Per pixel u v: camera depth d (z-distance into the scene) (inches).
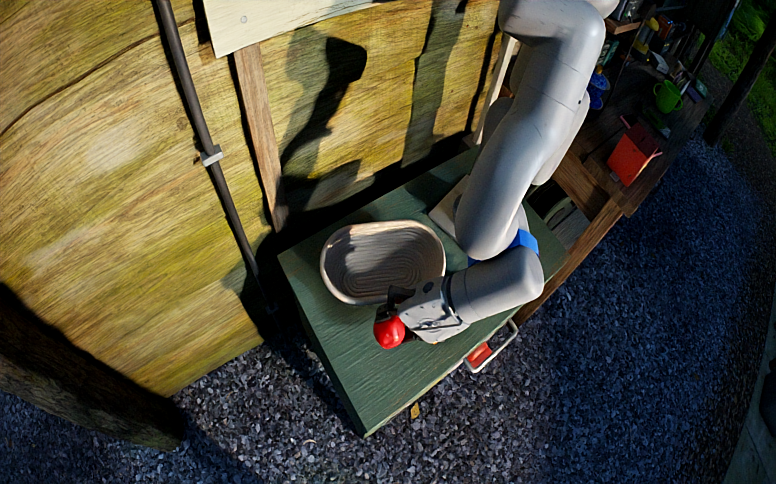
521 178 15.55
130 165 20.01
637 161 26.98
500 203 16.06
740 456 41.70
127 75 16.51
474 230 17.12
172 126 20.45
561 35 14.02
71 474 37.74
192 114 19.62
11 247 16.31
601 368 52.90
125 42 14.91
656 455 44.91
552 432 47.89
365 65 26.90
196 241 29.14
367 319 29.87
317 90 25.85
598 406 49.63
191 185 24.80
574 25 13.55
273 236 35.14
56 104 14.35
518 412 49.35
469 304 20.07
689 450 44.50
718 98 114.23
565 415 49.04
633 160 27.34
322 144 30.49
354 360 28.09
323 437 46.47
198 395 47.68
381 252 32.09
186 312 34.75
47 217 17.52
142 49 16.21
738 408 47.22
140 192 22.23
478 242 17.14
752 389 48.91
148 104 18.46
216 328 40.65
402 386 27.29
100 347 28.71
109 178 19.46
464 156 39.95
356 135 32.24
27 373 17.80
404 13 25.52
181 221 26.17
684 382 51.25
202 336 39.91
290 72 23.44
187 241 28.47
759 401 47.09
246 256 32.63
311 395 49.51
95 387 26.54
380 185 40.56
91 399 25.56
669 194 75.65
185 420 45.51
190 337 37.71
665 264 64.34
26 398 18.35
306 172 31.51
